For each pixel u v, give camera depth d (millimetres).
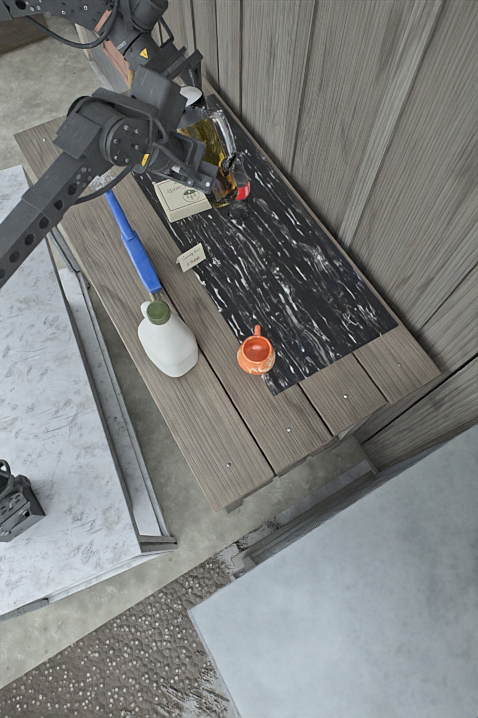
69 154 534
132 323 964
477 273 749
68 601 1473
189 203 1046
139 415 1709
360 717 360
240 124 1184
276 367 925
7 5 727
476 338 826
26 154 1145
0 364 1091
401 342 947
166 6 710
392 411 1278
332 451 1657
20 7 720
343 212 1015
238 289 995
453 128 656
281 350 939
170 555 1525
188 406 895
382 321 965
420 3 601
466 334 845
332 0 744
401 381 914
